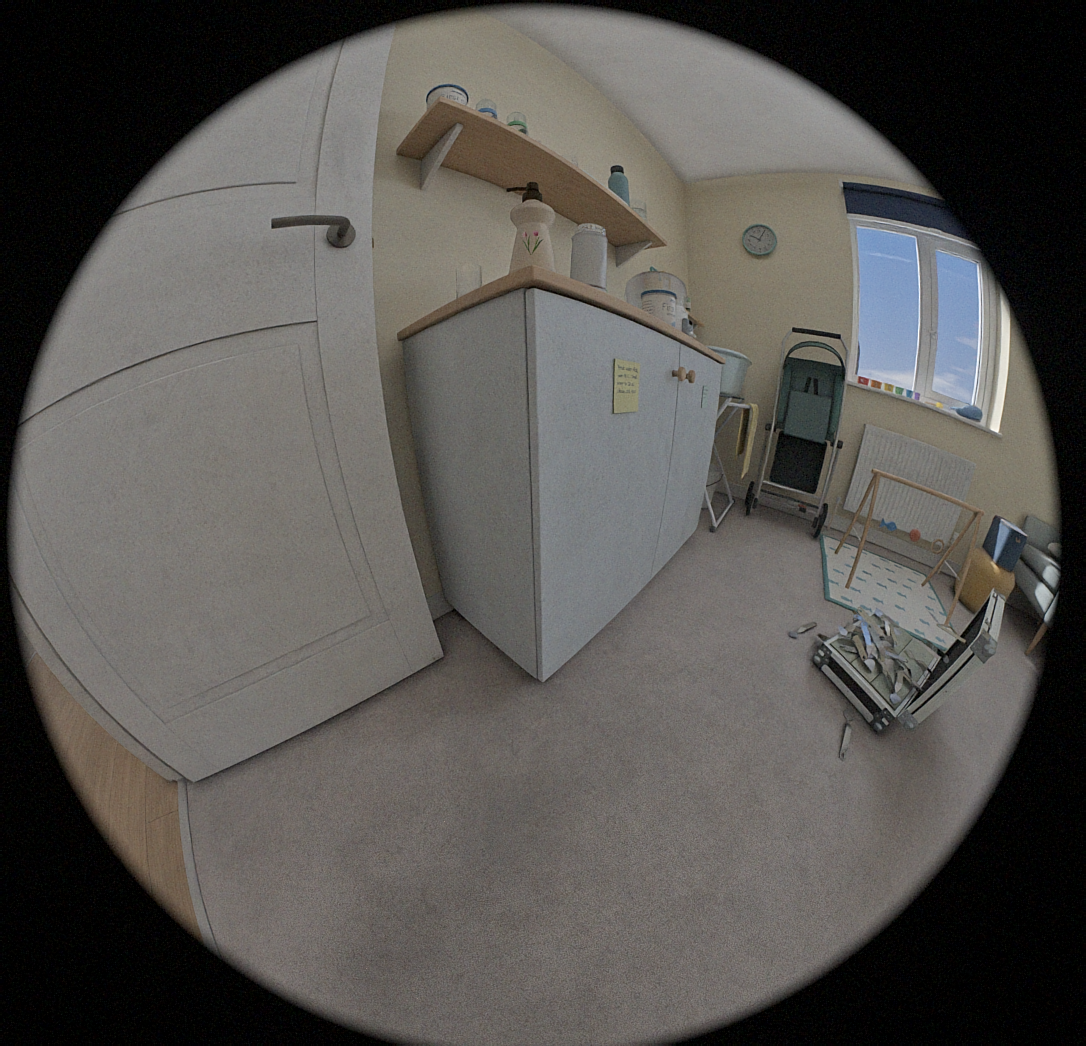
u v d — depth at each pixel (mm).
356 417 468
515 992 138
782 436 1470
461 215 548
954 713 294
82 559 154
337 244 308
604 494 583
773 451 1623
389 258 496
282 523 430
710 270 1402
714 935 182
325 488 471
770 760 460
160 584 278
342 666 590
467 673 769
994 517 472
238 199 162
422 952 188
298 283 305
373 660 648
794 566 1126
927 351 693
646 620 929
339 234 297
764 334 1369
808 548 1256
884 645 499
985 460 522
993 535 468
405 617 682
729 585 1055
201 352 246
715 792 433
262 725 460
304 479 438
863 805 272
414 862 340
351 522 529
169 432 247
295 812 369
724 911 217
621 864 342
